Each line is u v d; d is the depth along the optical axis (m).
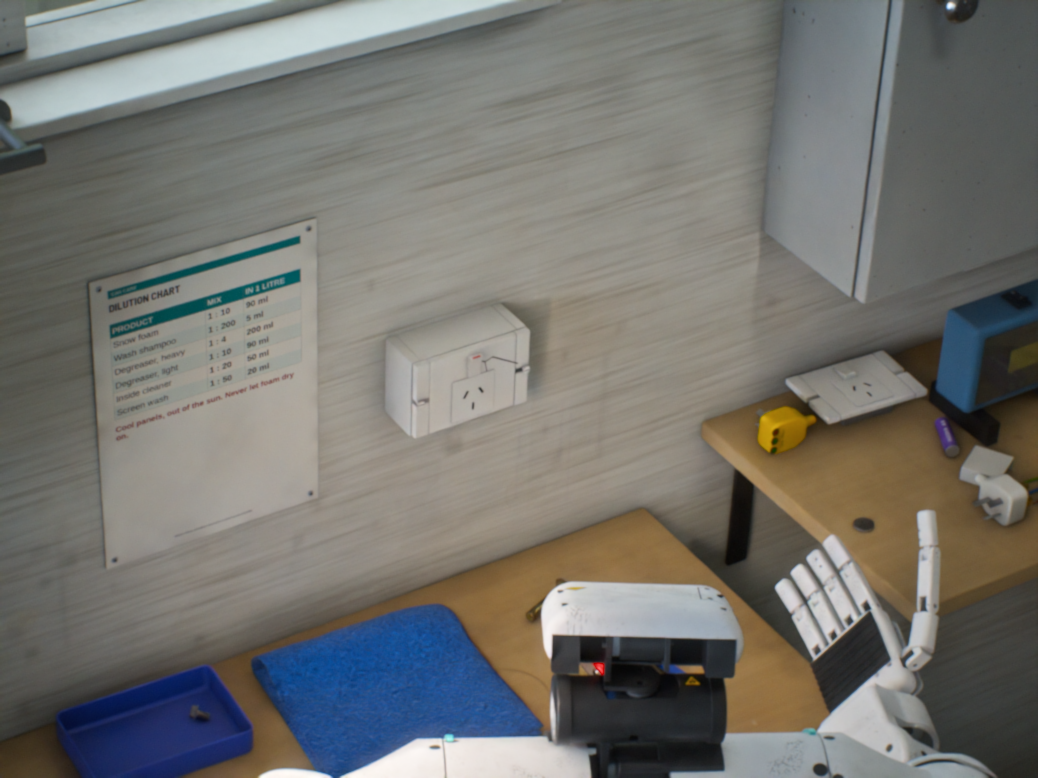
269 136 2.267
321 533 2.535
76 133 2.161
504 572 2.666
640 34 2.435
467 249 2.454
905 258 2.540
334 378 2.445
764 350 2.745
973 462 2.680
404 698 2.495
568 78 2.415
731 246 2.640
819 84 2.500
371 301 2.423
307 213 2.331
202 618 2.508
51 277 2.219
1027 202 2.596
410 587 2.638
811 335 2.772
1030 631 3.267
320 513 2.522
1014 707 3.333
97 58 2.197
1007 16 2.446
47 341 2.250
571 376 2.611
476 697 2.498
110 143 2.184
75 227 2.207
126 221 2.232
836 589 2.351
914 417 2.766
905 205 2.502
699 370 2.707
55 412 2.292
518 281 2.509
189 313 2.313
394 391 2.469
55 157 2.162
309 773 1.755
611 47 2.424
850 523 2.619
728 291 2.671
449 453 2.574
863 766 1.803
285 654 2.509
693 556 2.698
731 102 2.541
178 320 2.311
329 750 2.433
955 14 2.361
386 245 2.399
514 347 2.472
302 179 2.310
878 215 2.488
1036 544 2.603
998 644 3.244
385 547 2.591
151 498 2.396
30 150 2.056
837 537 2.368
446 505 2.608
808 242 2.587
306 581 2.557
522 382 2.501
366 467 2.524
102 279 2.246
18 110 2.127
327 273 2.378
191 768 2.414
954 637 3.186
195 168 2.243
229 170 2.263
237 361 2.370
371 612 2.609
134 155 2.203
